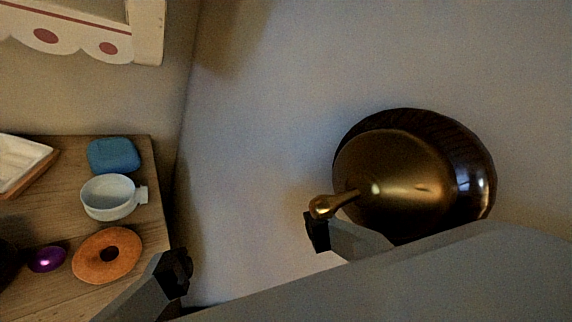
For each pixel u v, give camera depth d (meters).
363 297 0.052
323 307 0.052
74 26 0.127
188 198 0.614
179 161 0.670
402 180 0.085
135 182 0.489
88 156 0.448
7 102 0.370
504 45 0.081
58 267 0.353
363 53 0.128
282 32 0.189
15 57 0.322
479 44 0.087
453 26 0.093
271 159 0.226
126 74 0.412
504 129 0.083
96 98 0.429
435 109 0.101
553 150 0.074
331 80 0.150
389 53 0.116
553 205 0.076
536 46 0.075
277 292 0.059
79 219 0.401
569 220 0.073
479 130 0.089
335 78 0.147
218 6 0.297
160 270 0.088
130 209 0.443
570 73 0.070
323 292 0.055
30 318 0.310
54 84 0.376
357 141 0.106
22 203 0.375
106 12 0.134
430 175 0.082
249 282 0.310
